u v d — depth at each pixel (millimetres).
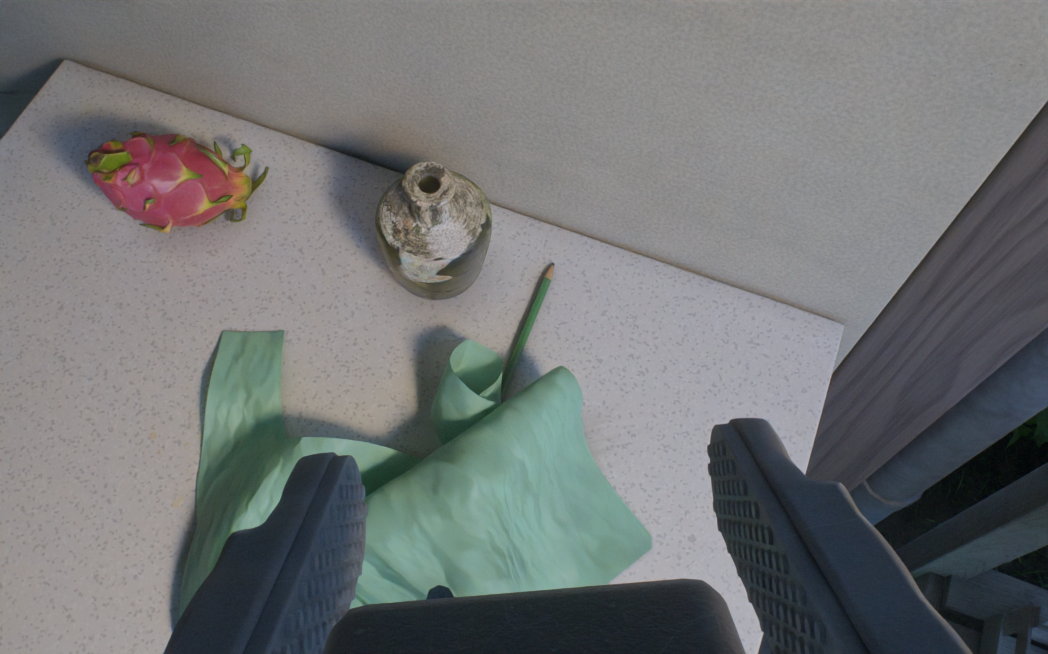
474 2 577
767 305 729
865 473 964
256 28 689
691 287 735
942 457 904
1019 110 492
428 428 680
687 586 72
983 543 1112
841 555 132
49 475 661
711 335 717
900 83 506
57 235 748
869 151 560
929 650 111
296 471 177
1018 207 551
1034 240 570
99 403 685
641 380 700
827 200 614
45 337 708
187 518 649
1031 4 436
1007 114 497
